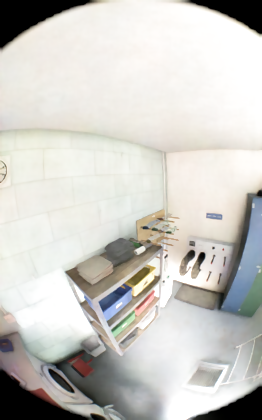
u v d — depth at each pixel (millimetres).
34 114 440
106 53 200
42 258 762
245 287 1190
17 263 596
